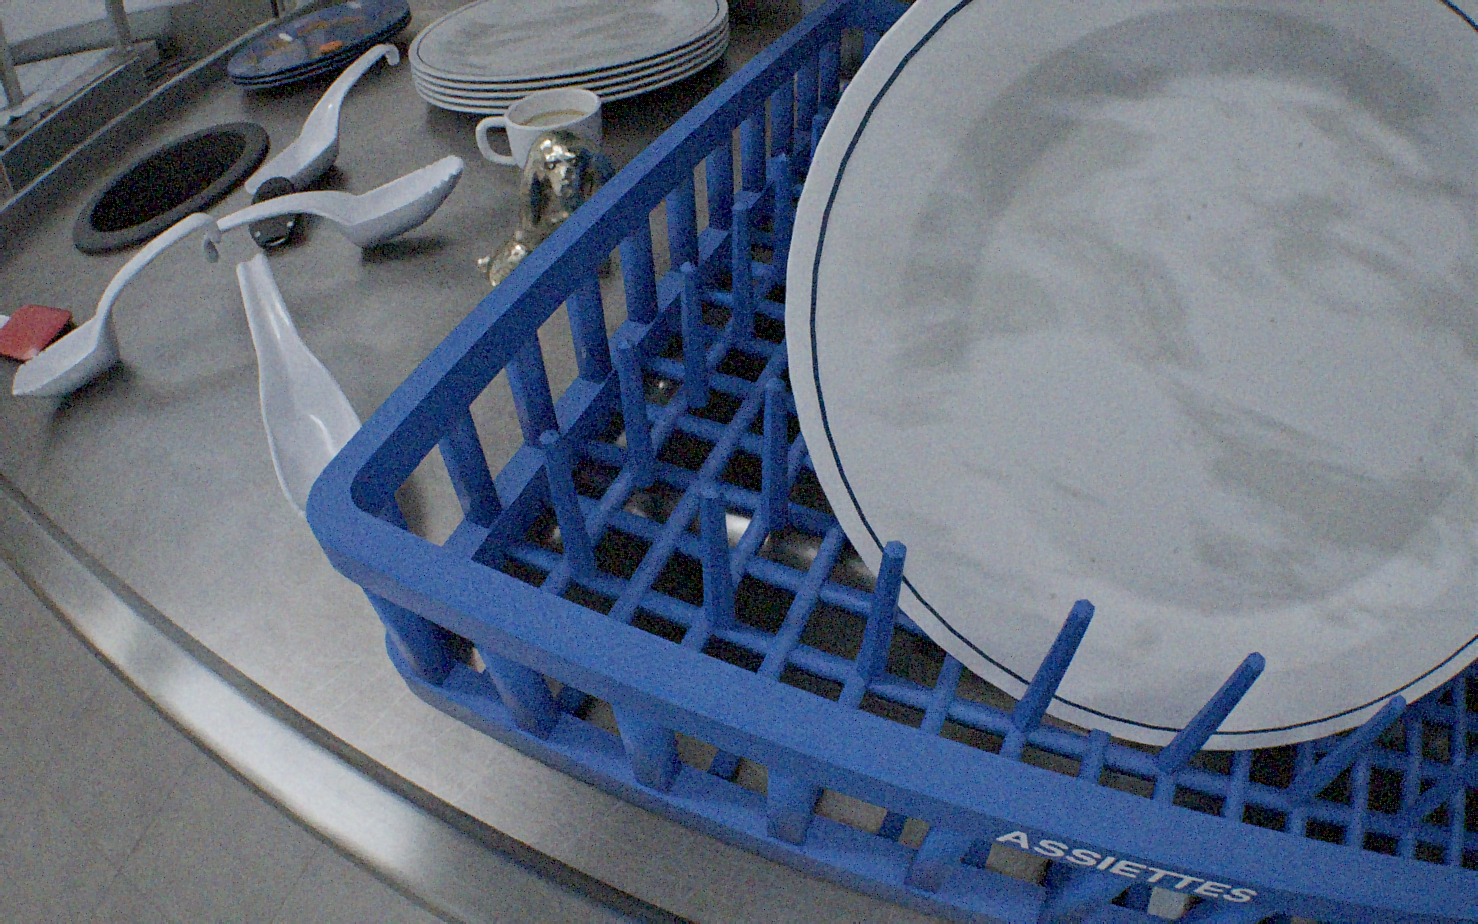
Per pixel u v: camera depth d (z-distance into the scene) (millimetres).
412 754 293
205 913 1007
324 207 493
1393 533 216
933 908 241
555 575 333
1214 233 205
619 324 453
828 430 269
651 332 418
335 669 317
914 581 284
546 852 269
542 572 343
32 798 1090
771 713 197
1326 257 192
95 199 622
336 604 338
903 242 235
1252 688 252
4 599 1388
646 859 268
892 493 274
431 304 473
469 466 312
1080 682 278
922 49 201
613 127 613
